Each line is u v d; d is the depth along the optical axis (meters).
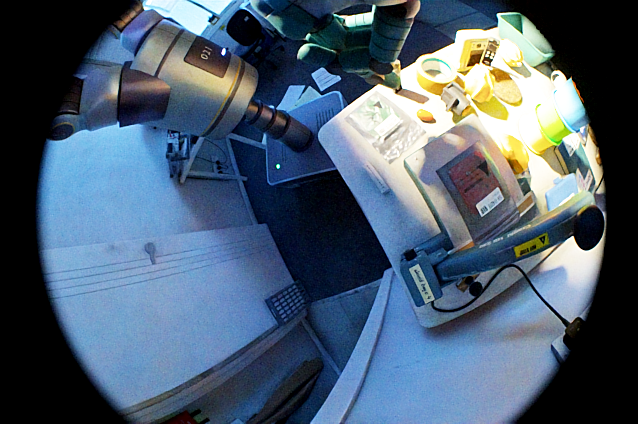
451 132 0.216
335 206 1.197
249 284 1.047
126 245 0.467
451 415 0.067
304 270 1.357
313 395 0.867
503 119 0.181
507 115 0.172
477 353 0.147
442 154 0.230
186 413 0.231
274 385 0.753
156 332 0.403
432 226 0.297
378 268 1.066
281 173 1.060
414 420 0.097
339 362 1.241
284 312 1.059
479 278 0.239
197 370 0.440
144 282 0.484
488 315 0.207
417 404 0.128
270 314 1.032
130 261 0.459
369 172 0.317
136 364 0.209
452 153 0.220
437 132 0.274
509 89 0.141
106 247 0.351
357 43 0.120
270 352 0.932
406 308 0.495
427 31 0.652
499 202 0.171
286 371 0.901
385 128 0.317
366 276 1.108
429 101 0.271
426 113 0.262
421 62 0.224
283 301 1.114
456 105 0.211
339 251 1.199
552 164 0.112
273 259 1.362
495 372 0.080
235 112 0.432
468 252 0.174
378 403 0.173
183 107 0.297
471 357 0.150
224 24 0.949
